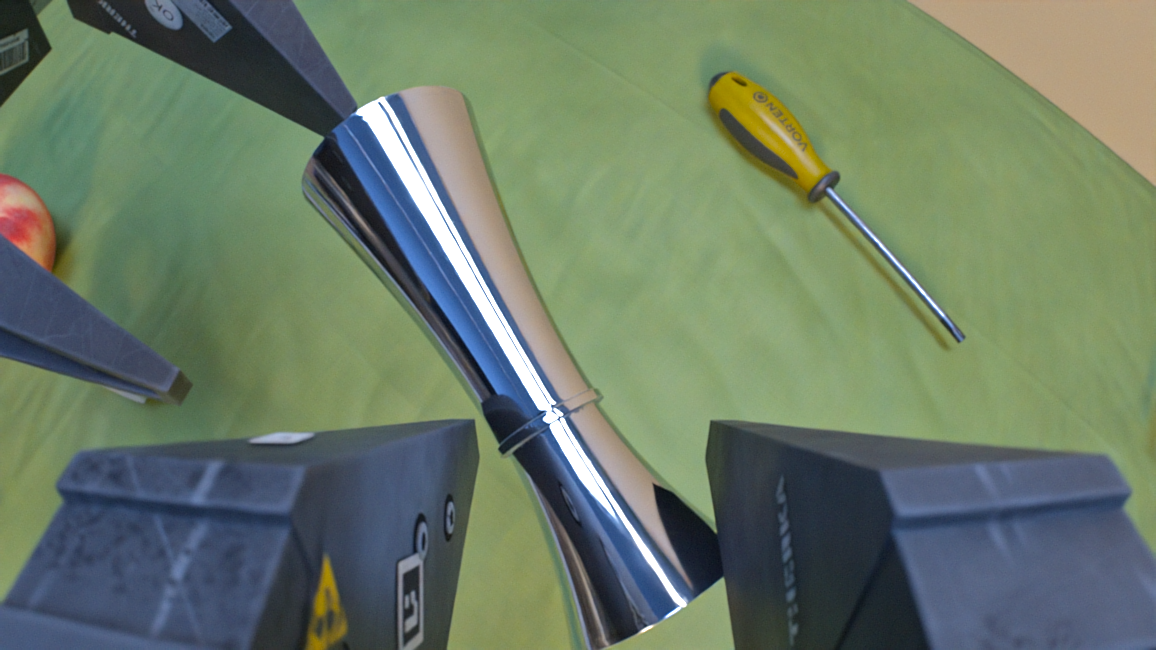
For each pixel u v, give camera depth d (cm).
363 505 7.3
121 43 48.2
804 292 40.6
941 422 37.5
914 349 39.3
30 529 32.9
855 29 50.3
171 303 39.0
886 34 50.4
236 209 41.7
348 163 14.2
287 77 13.8
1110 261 42.7
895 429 37.3
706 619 33.0
